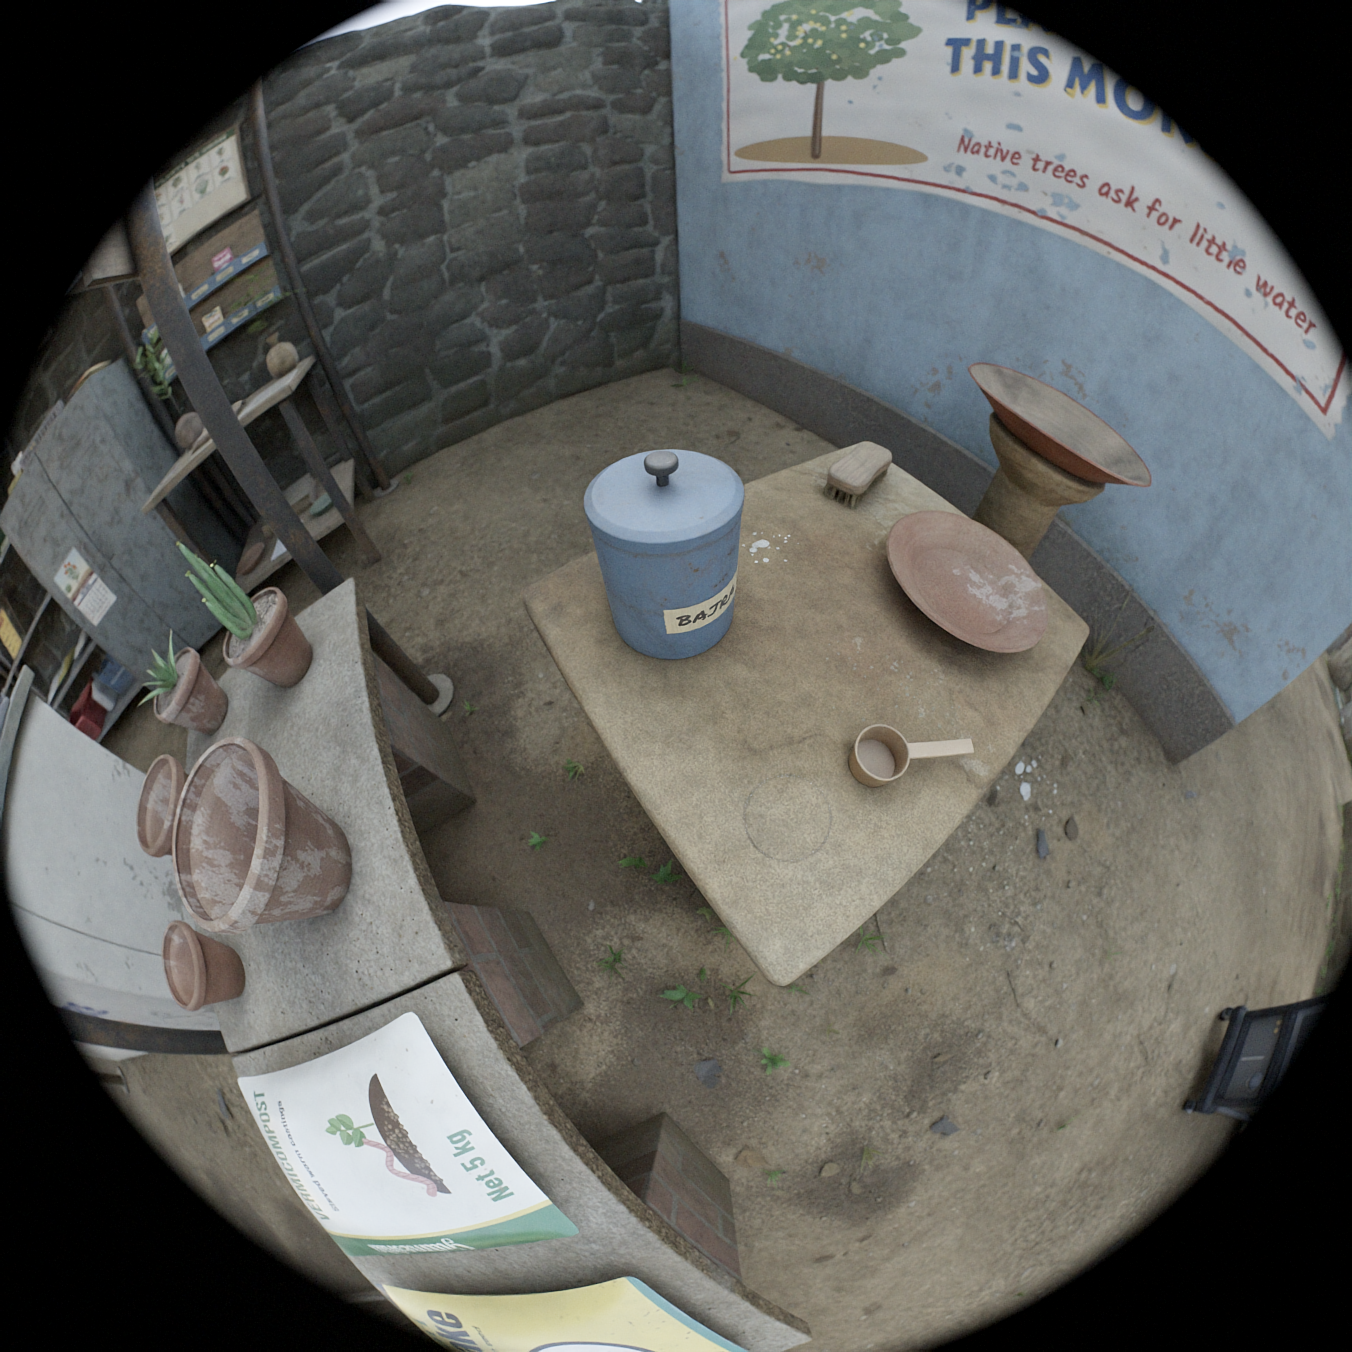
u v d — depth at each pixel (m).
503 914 0.633
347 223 0.706
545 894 0.787
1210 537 0.532
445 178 0.795
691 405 1.867
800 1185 0.416
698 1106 0.545
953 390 1.058
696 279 1.641
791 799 0.341
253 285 0.605
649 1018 0.653
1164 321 0.366
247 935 0.294
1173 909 0.583
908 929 0.723
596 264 1.480
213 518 1.046
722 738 0.372
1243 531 0.426
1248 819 0.629
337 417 1.297
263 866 0.218
